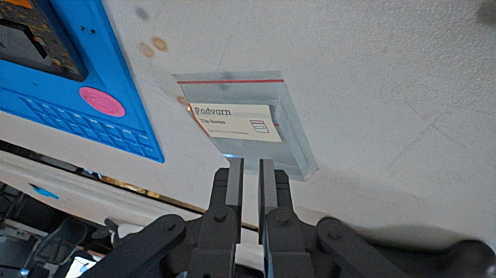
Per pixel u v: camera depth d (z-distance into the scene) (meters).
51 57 0.193
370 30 0.115
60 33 0.165
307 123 0.182
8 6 0.160
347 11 0.111
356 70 0.135
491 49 0.107
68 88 0.234
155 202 0.745
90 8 0.148
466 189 0.191
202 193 0.385
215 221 0.116
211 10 0.130
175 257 0.113
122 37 0.164
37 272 3.445
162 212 0.734
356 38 0.120
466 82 0.122
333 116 0.168
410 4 0.102
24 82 0.250
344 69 0.136
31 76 0.236
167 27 0.147
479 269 0.243
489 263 0.241
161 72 0.182
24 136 0.416
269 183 0.137
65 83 0.228
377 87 0.140
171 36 0.152
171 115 0.226
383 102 0.147
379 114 0.155
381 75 0.133
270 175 0.142
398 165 0.191
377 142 0.177
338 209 0.289
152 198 0.792
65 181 0.773
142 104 0.224
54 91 0.247
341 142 0.188
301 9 0.117
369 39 0.119
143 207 0.741
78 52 0.186
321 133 0.186
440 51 0.114
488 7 0.095
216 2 0.126
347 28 0.118
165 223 0.112
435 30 0.107
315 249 0.111
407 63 0.123
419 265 0.293
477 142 0.150
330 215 0.311
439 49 0.113
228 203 0.126
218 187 0.141
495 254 0.245
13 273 4.156
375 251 0.105
